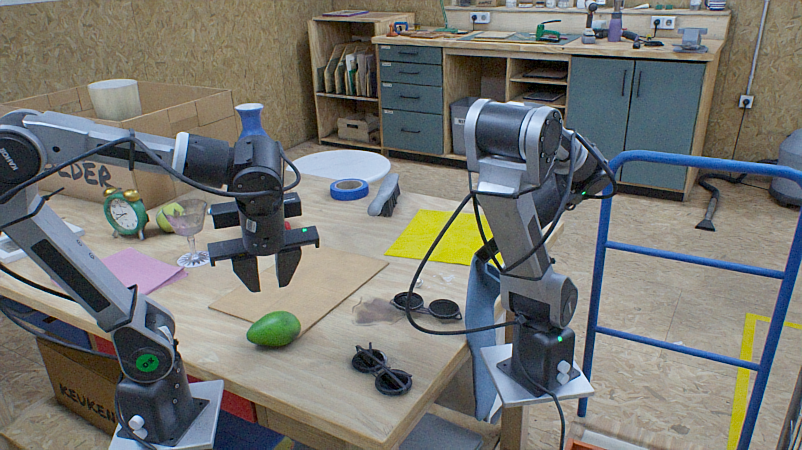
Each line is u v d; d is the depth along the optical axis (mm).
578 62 3647
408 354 974
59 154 645
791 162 3483
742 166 1353
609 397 2162
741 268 1445
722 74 3873
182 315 1100
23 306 1344
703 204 3691
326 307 1101
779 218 3476
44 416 1813
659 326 2547
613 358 2362
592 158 818
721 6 3634
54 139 638
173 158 688
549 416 2085
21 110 673
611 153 3761
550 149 656
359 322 1061
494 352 954
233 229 1434
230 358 979
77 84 3353
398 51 4229
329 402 877
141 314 768
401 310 1062
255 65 4483
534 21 4195
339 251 1303
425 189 4061
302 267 1242
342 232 1400
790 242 3202
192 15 3920
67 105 3327
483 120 666
